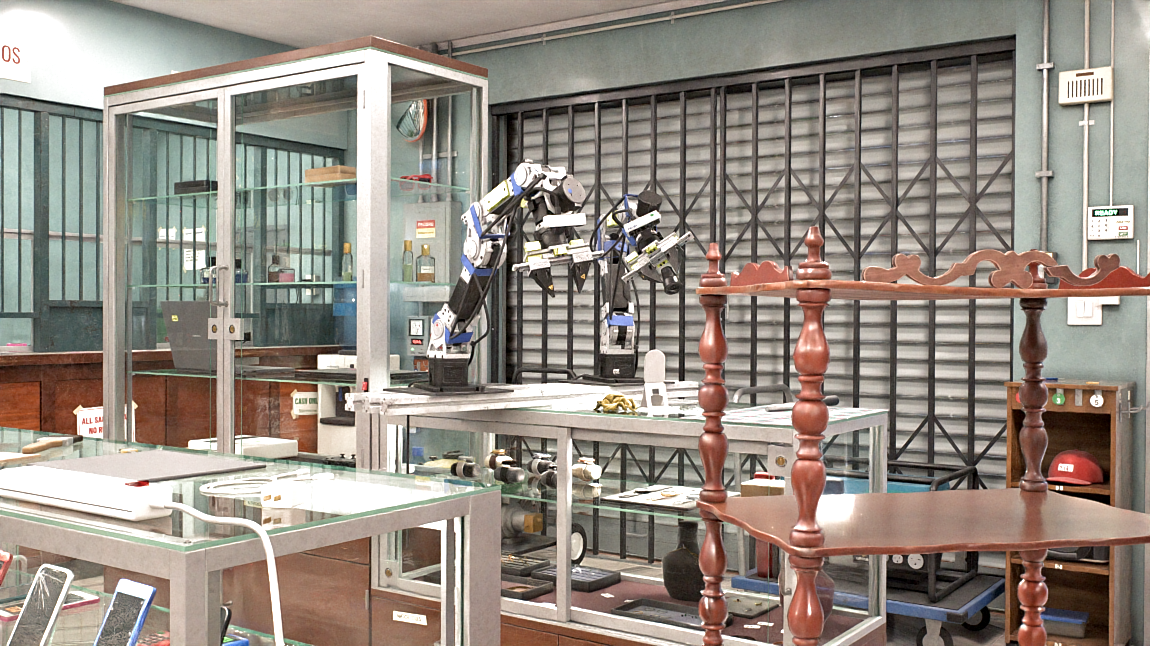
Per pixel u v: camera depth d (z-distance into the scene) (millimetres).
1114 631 3793
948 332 4656
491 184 5844
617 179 5585
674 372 5400
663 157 5435
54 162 6909
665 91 5235
